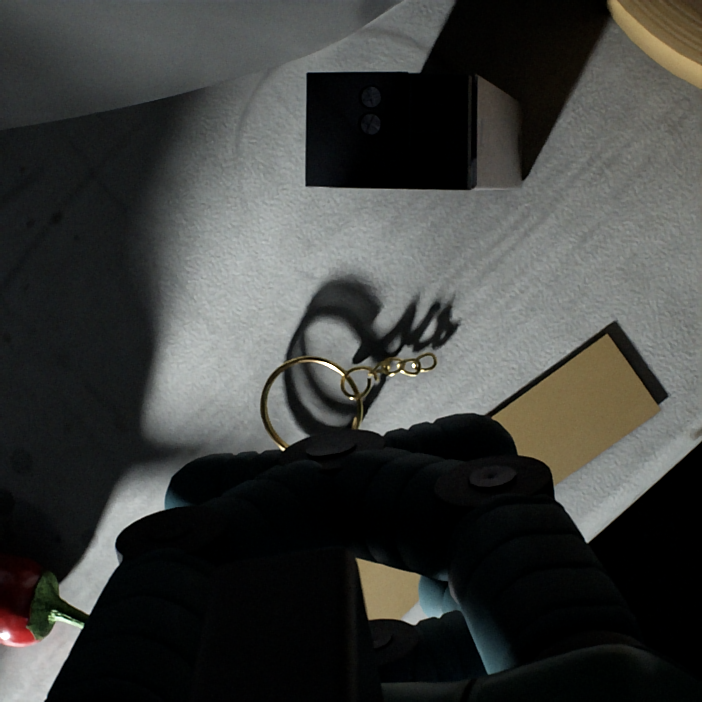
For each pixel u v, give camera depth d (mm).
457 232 312
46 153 334
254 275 325
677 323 303
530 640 153
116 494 340
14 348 342
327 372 324
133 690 156
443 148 226
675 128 298
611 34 299
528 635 153
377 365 316
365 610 126
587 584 160
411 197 314
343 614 113
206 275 328
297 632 111
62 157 333
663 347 305
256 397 329
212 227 326
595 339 308
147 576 181
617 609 155
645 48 286
